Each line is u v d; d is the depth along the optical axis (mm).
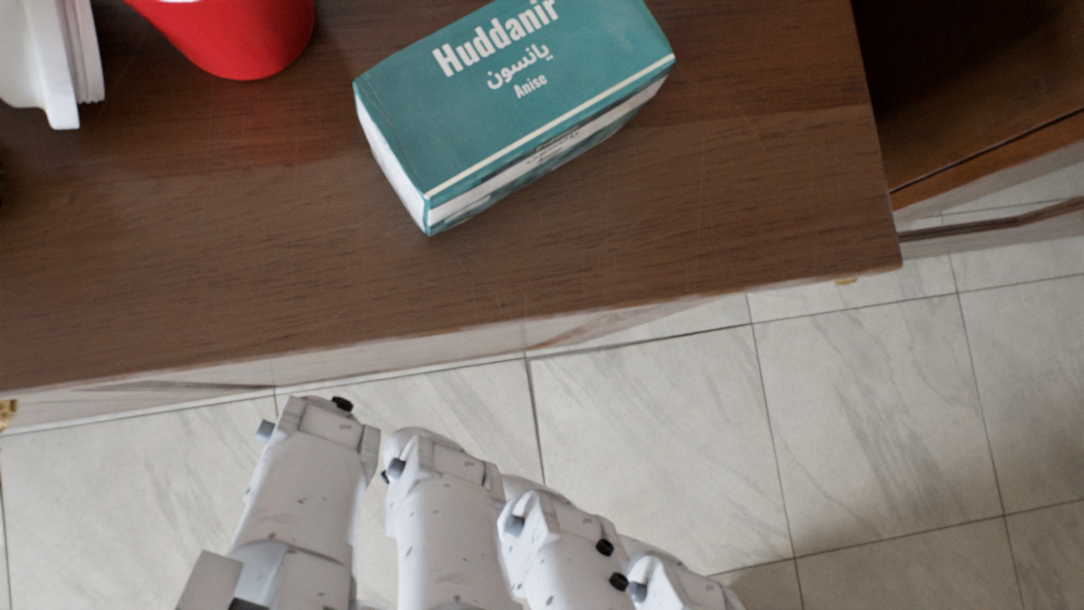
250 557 72
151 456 1124
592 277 363
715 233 374
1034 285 1365
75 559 1094
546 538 105
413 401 1187
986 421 1321
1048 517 1316
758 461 1254
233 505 1132
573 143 329
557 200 365
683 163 376
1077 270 1382
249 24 288
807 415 1276
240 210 343
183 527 1119
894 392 1303
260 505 80
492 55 296
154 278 335
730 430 1254
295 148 350
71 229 332
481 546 91
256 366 563
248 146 347
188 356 333
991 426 1321
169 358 332
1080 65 470
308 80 354
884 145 669
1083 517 1326
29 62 272
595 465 1216
